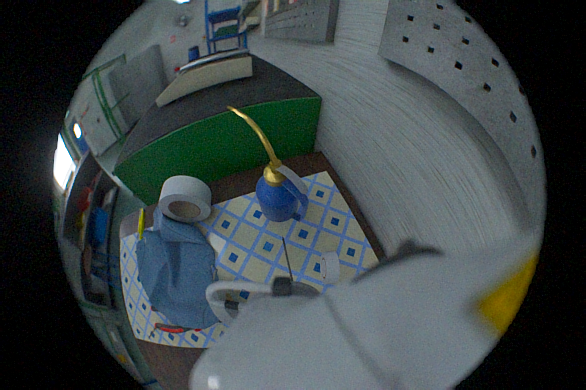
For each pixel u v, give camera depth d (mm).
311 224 309
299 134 404
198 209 274
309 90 340
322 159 412
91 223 566
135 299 153
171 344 126
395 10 58
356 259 273
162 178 305
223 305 111
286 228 301
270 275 250
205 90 356
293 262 266
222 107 277
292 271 257
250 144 367
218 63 296
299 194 222
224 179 357
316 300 53
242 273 247
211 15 516
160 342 116
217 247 267
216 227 288
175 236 231
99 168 728
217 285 90
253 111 295
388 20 80
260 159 424
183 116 265
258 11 440
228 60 304
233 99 299
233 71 340
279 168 212
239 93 320
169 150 263
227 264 252
